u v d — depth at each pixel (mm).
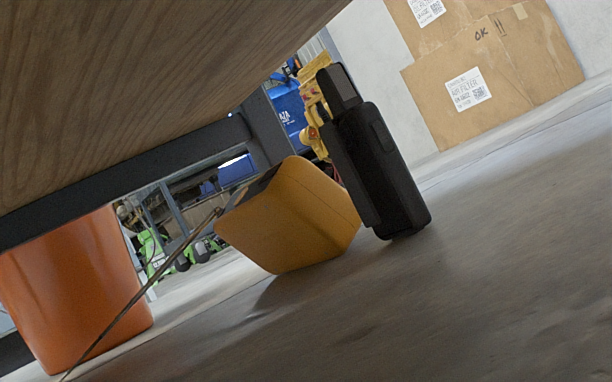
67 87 513
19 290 986
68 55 449
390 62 3047
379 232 645
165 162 961
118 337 1011
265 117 1023
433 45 2345
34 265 978
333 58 3287
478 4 2138
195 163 982
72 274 991
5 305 1020
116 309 1019
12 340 1986
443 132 2416
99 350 997
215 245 6130
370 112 608
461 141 2366
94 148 769
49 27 387
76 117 607
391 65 3050
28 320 997
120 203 6907
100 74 526
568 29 2236
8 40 372
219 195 4356
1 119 498
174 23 500
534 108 2074
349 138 617
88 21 411
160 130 865
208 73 703
